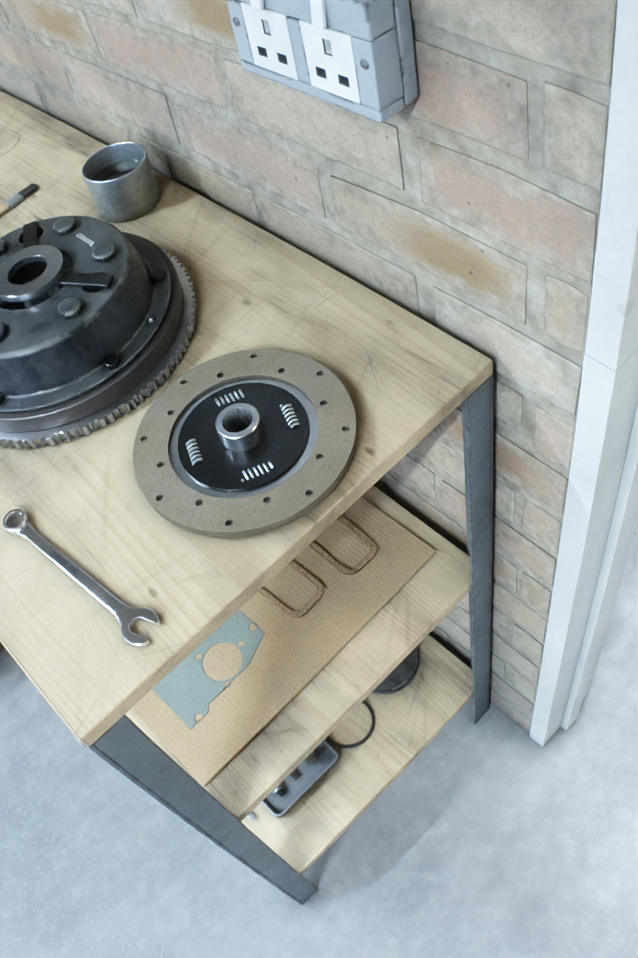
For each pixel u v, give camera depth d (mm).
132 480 690
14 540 675
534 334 656
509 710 1357
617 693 1378
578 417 681
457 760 1360
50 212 932
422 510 1062
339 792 1224
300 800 1226
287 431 678
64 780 1441
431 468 965
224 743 919
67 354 702
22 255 747
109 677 593
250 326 770
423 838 1298
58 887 1333
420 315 763
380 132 622
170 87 809
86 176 882
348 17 499
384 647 960
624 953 1150
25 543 671
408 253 706
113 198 868
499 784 1327
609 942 1163
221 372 726
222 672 968
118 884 1324
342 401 686
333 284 785
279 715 933
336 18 508
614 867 1223
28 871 1355
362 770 1238
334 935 1233
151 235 873
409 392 697
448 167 595
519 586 1001
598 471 712
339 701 931
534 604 999
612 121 459
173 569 636
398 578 1002
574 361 641
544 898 1216
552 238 565
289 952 1228
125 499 681
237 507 644
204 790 762
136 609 614
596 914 1189
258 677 958
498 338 693
